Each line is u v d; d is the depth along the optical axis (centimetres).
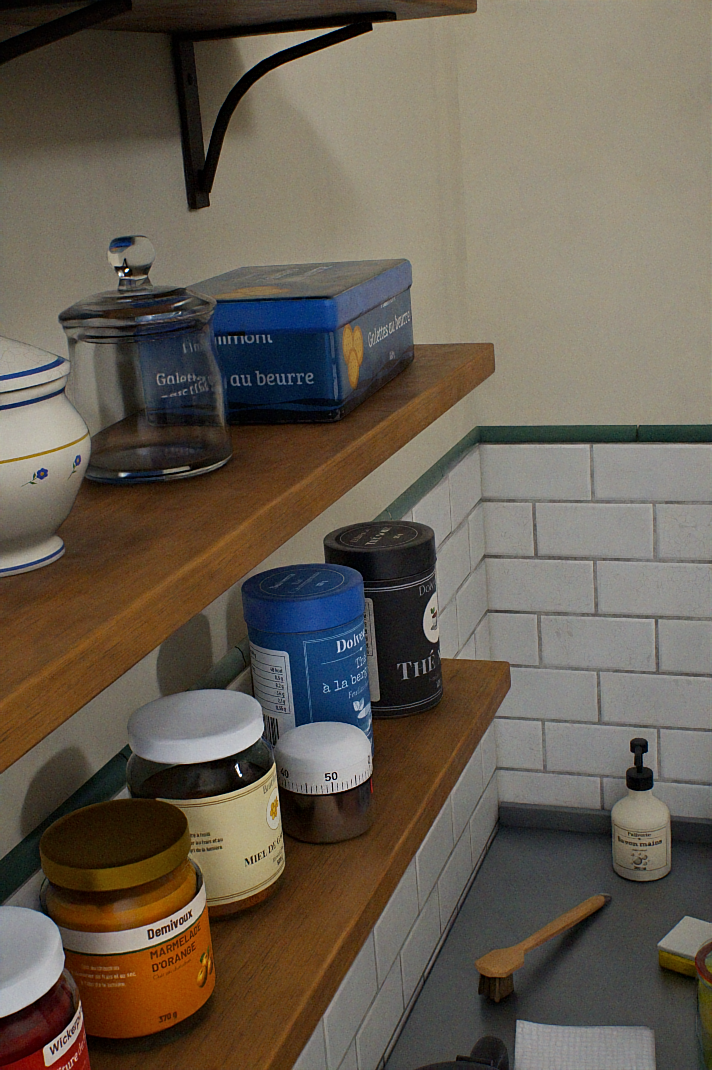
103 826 72.3
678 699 182.4
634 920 169.2
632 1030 148.3
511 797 194.3
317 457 76.8
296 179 121.7
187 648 103.7
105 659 53.2
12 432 57.8
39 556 61.1
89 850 70.0
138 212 95.2
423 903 161.4
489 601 186.9
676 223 165.9
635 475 175.7
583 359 174.1
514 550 183.7
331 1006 133.1
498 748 192.8
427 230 158.9
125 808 74.0
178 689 102.4
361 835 90.4
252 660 98.3
